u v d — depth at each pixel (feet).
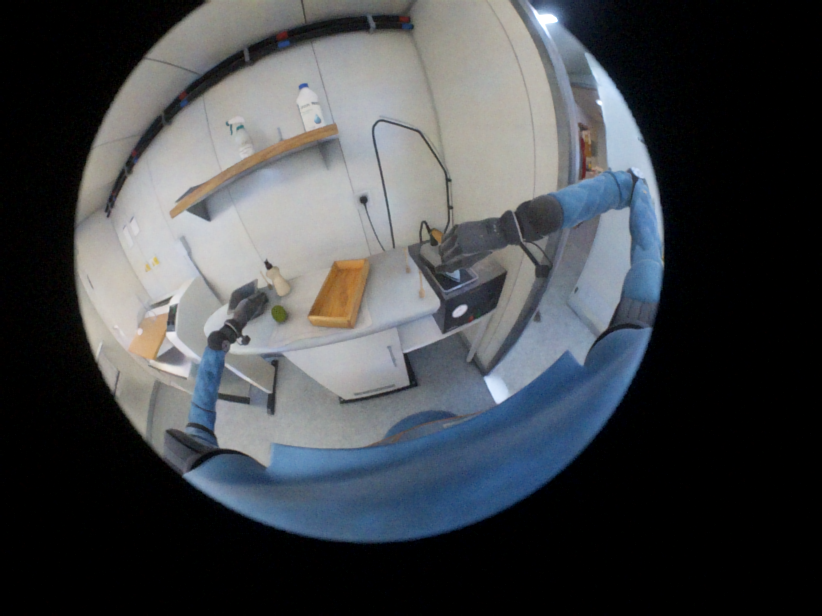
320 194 2.731
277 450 0.243
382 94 2.111
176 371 1.675
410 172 2.796
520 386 2.289
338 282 2.416
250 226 2.729
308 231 2.984
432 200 3.098
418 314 1.782
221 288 3.180
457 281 1.937
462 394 2.779
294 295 2.441
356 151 2.508
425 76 1.989
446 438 0.238
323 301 2.141
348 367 2.332
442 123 2.323
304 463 0.216
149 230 2.076
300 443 2.310
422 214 3.199
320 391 3.582
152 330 1.645
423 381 3.355
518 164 1.331
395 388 3.244
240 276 3.136
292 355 1.994
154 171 1.617
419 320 2.549
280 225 2.838
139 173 1.417
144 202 1.765
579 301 2.658
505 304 2.137
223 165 2.137
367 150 2.526
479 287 1.869
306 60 1.619
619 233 1.153
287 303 2.322
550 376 0.239
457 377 3.170
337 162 2.541
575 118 0.483
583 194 0.467
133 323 1.683
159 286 2.745
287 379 3.940
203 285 2.773
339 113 2.178
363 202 2.775
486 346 2.803
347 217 2.993
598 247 1.932
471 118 1.685
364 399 3.207
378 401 3.176
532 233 0.745
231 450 0.193
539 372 2.277
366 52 1.689
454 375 3.239
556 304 3.407
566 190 0.558
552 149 0.844
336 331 1.789
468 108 1.633
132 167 1.159
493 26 0.449
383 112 2.263
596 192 0.400
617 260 1.267
